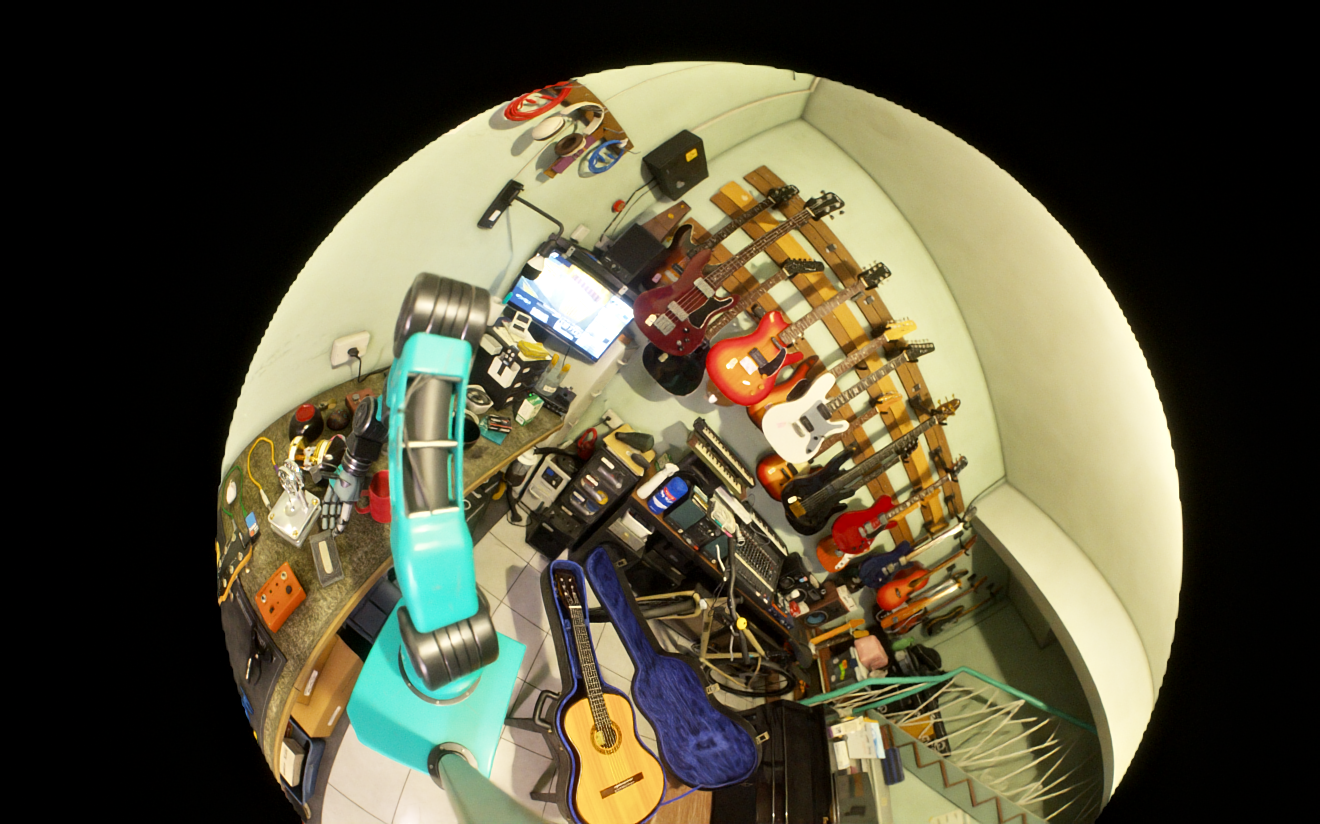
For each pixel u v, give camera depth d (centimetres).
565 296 85.5
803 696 247.7
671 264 98.5
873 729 149.1
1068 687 112.3
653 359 123.5
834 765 113.1
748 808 126.2
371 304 28.1
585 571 115.9
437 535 22.6
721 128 39.8
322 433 30.8
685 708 94.0
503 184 28.2
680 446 171.5
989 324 77.3
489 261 54.7
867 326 113.3
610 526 158.8
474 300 17.9
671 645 209.3
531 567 153.4
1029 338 57.0
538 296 82.0
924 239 69.8
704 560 159.4
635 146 38.8
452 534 24.1
